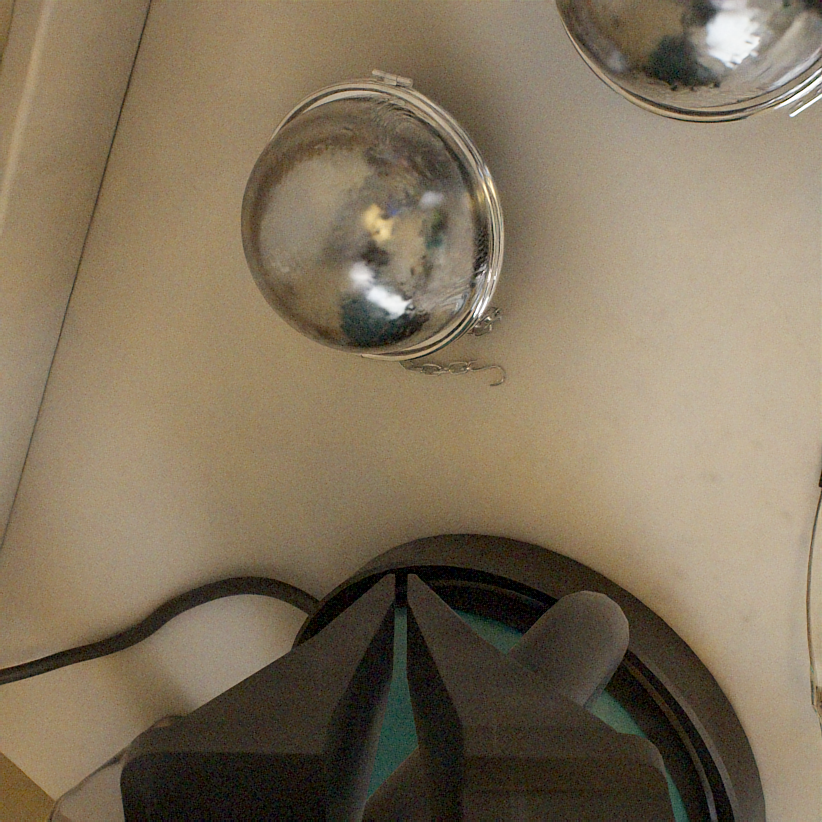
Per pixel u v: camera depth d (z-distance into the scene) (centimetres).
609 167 37.8
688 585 41.2
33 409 53.9
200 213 46.3
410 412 44.5
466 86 39.2
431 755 22.2
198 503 51.5
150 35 44.7
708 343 38.0
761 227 36.1
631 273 38.5
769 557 39.4
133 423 51.9
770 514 38.9
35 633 60.1
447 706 20.0
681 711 40.4
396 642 40.9
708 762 40.7
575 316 40.0
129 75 45.5
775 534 39.0
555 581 41.7
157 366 50.1
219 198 45.6
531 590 41.8
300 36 41.6
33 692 61.8
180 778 18.3
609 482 41.4
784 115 34.7
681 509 40.4
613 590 42.0
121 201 48.1
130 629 55.7
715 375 38.3
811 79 30.7
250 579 50.3
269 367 47.1
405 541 46.6
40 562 58.1
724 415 38.6
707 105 31.1
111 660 57.9
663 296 38.3
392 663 25.0
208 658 54.4
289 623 51.2
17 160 43.3
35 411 54.1
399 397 44.6
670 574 41.4
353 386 45.4
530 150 38.9
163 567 53.9
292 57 42.1
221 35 43.2
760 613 40.2
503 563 42.4
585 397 40.8
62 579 57.7
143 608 55.5
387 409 45.0
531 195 39.4
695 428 39.2
